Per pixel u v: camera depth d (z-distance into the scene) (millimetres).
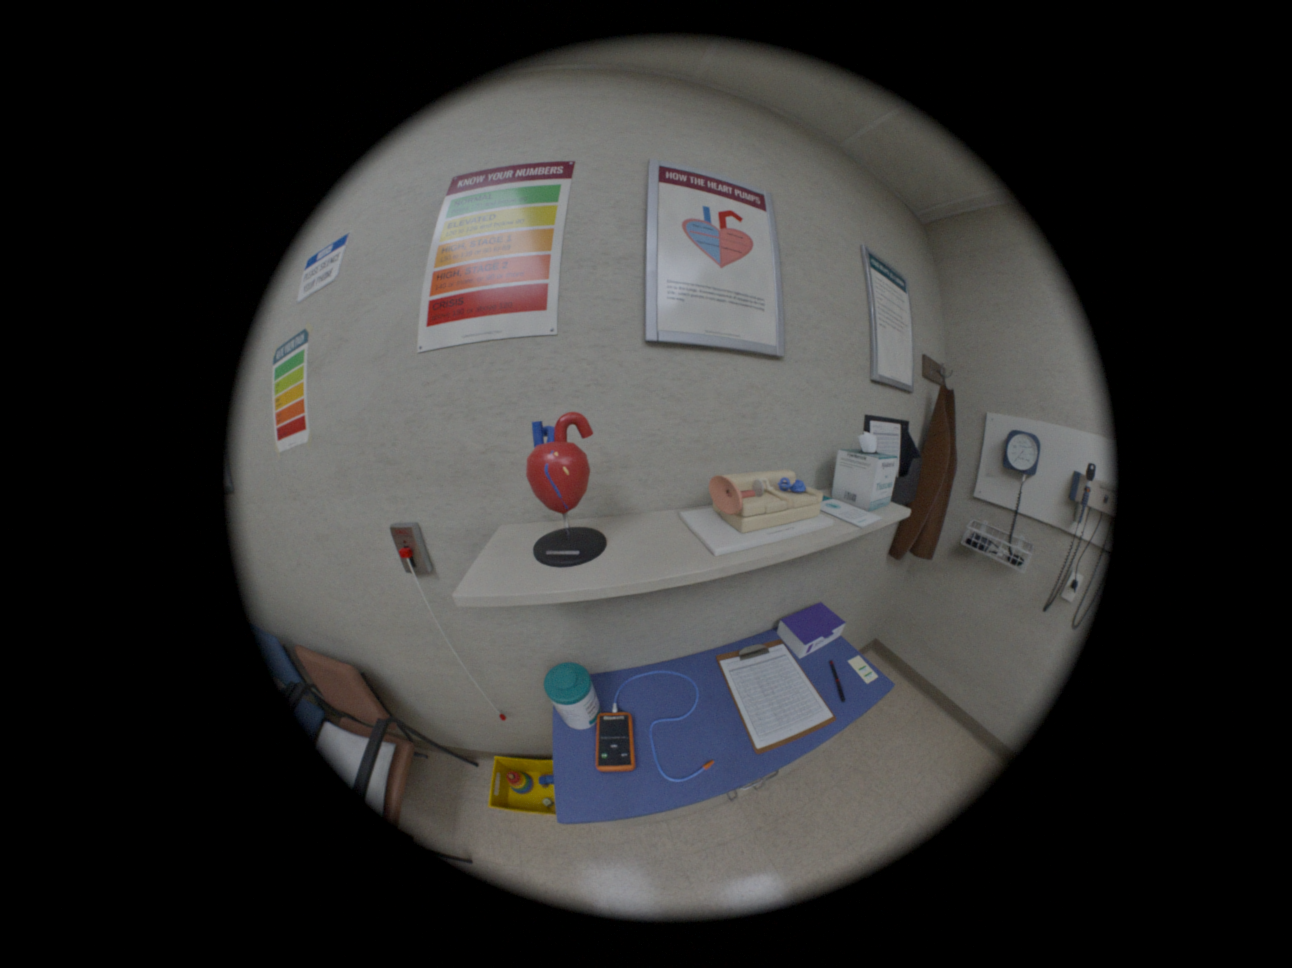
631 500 502
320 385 227
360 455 307
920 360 692
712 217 381
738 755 364
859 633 1057
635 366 440
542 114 187
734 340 462
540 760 605
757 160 358
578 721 409
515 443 413
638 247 378
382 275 228
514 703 553
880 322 570
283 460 198
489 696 523
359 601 347
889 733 643
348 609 333
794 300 491
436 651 445
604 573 312
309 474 249
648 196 335
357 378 270
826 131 309
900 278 561
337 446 278
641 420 469
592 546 358
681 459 510
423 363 321
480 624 468
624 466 481
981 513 674
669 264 392
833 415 601
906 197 464
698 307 429
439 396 347
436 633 437
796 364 533
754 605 690
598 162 290
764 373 515
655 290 397
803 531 401
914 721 636
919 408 744
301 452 229
